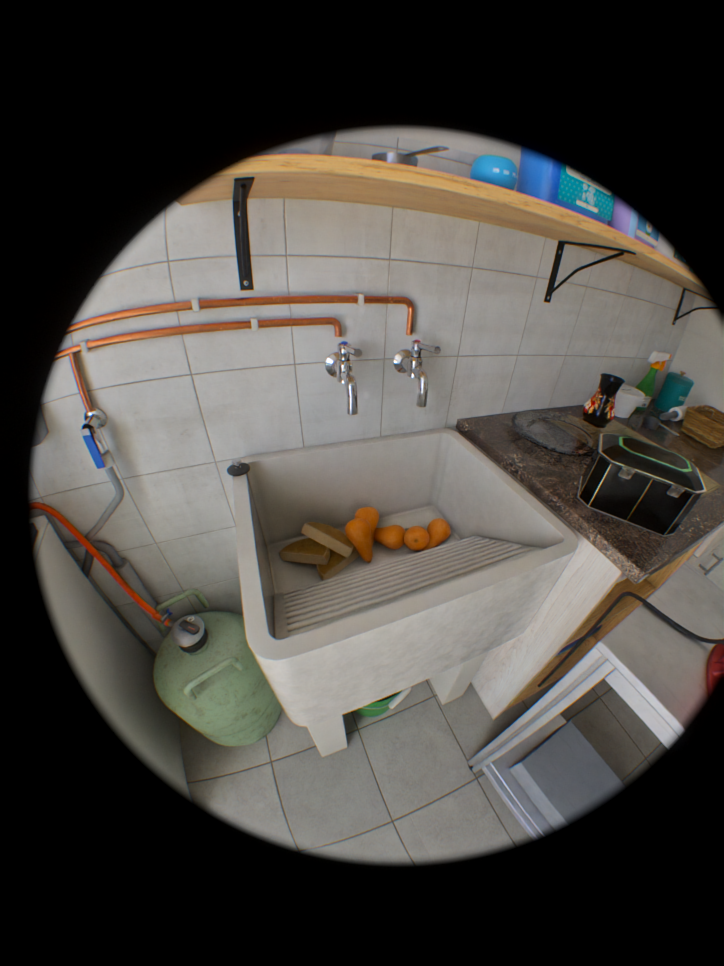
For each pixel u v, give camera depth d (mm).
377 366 724
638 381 1174
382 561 853
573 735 837
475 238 630
